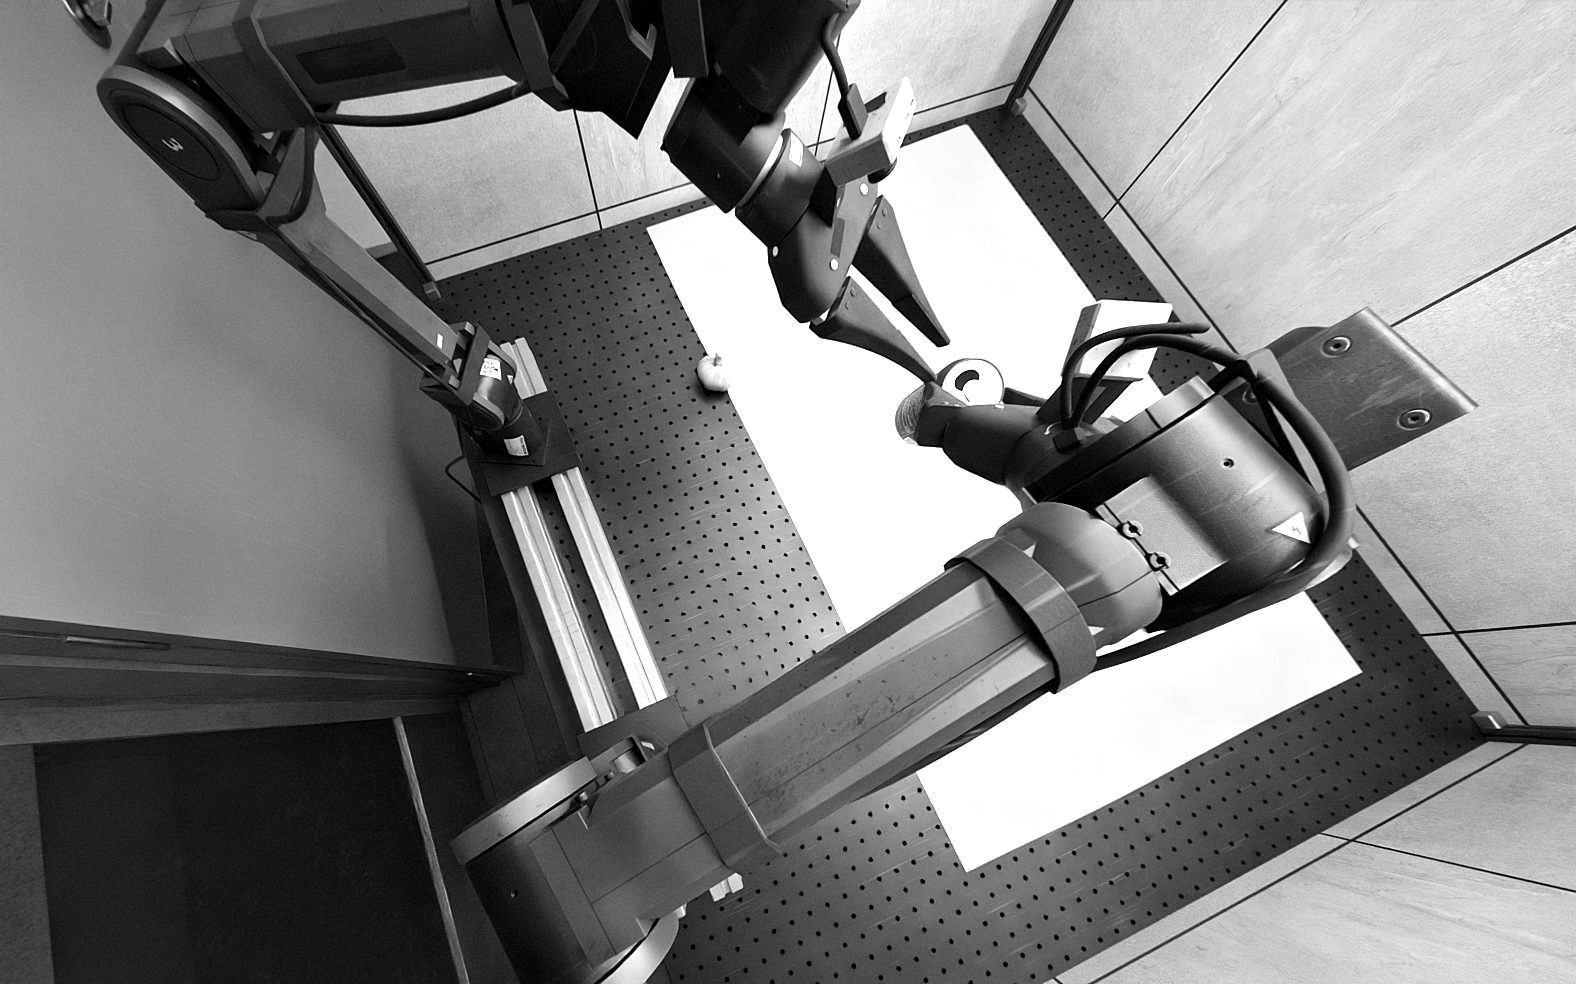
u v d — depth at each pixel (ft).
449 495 4.124
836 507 2.370
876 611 2.252
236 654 2.092
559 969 0.536
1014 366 2.577
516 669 4.798
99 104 1.841
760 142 0.864
